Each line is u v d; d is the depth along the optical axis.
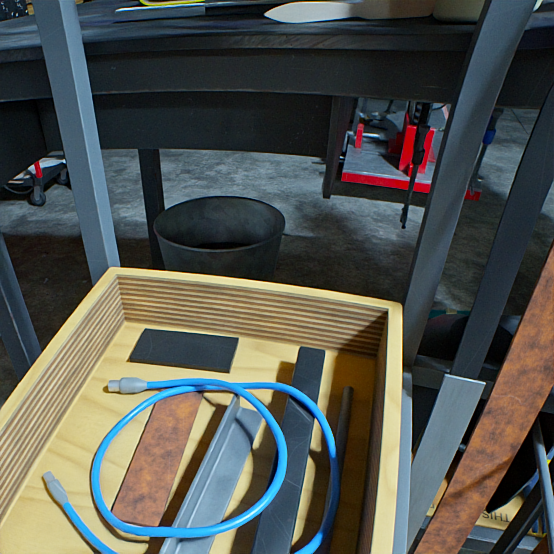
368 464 0.372
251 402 0.394
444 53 0.320
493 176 2.363
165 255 0.993
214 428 0.419
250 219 1.092
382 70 0.339
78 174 0.410
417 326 0.436
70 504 0.370
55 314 1.637
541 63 0.309
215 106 0.530
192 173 2.429
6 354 1.516
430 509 0.825
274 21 0.375
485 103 0.280
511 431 0.421
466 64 0.274
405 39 0.297
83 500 0.380
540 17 0.304
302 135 0.531
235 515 0.365
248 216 1.089
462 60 0.320
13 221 2.203
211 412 0.431
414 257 0.397
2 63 0.410
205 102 0.529
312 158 2.531
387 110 2.615
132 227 2.031
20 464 0.383
